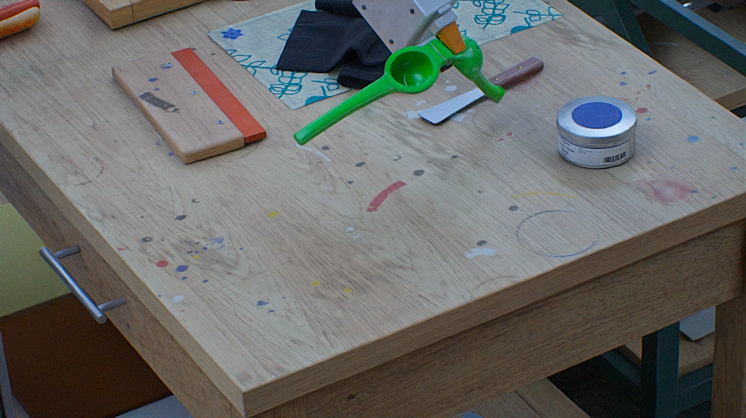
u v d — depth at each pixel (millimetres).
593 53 2758
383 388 2375
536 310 2443
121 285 2543
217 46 2819
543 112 2647
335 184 2538
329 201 2509
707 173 2519
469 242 2427
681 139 2582
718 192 2485
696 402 3270
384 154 2586
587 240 2419
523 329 2446
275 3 2908
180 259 2427
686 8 2859
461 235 2439
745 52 2758
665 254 2511
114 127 2666
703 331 3316
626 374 3281
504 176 2534
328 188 2531
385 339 2298
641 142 2580
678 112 2632
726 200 2475
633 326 2542
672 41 3070
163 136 2627
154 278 2399
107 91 2738
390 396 2387
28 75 2781
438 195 2508
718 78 2981
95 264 2607
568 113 2555
